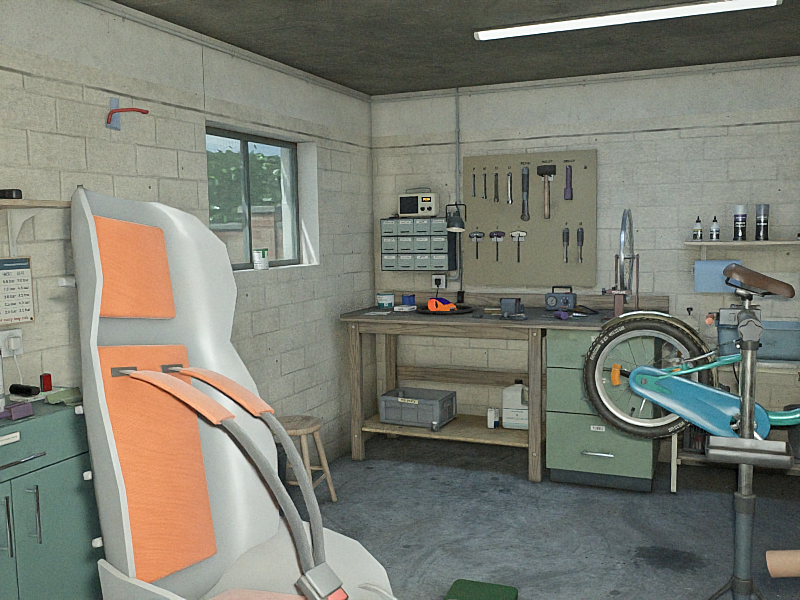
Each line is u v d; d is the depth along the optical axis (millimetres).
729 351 3771
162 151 3090
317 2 2877
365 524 3553
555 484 4060
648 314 2325
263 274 3796
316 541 898
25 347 2500
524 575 3006
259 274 3763
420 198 4721
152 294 1032
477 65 4042
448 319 4157
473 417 4701
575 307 4361
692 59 3984
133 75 2928
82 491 2281
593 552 3206
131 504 917
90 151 2737
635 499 3817
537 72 4252
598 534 3392
